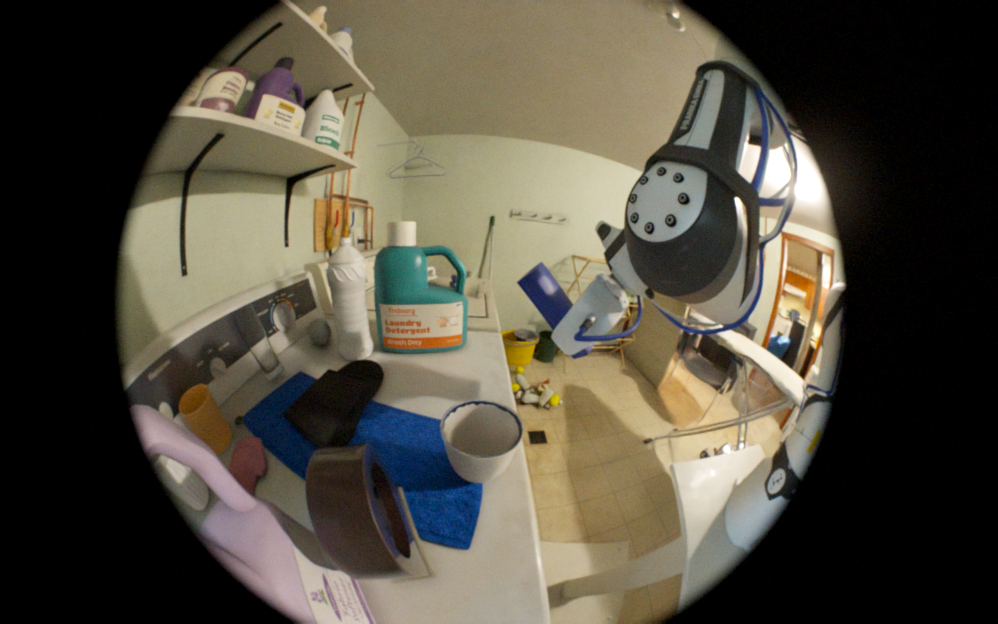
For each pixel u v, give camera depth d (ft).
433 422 0.991
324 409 0.870
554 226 6.408
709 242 0.223
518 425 0.670
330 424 0.793
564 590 0.941
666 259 0.310
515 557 0.385
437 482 0.676
